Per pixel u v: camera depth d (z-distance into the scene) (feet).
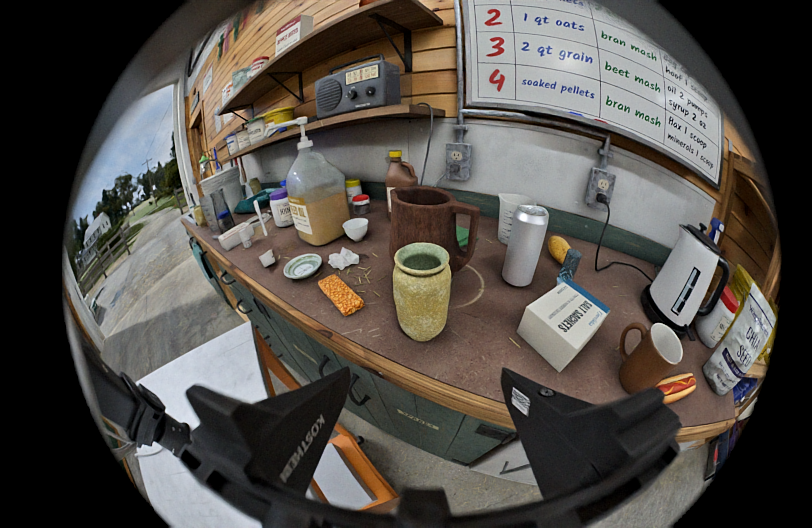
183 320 4.570
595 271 1.529
